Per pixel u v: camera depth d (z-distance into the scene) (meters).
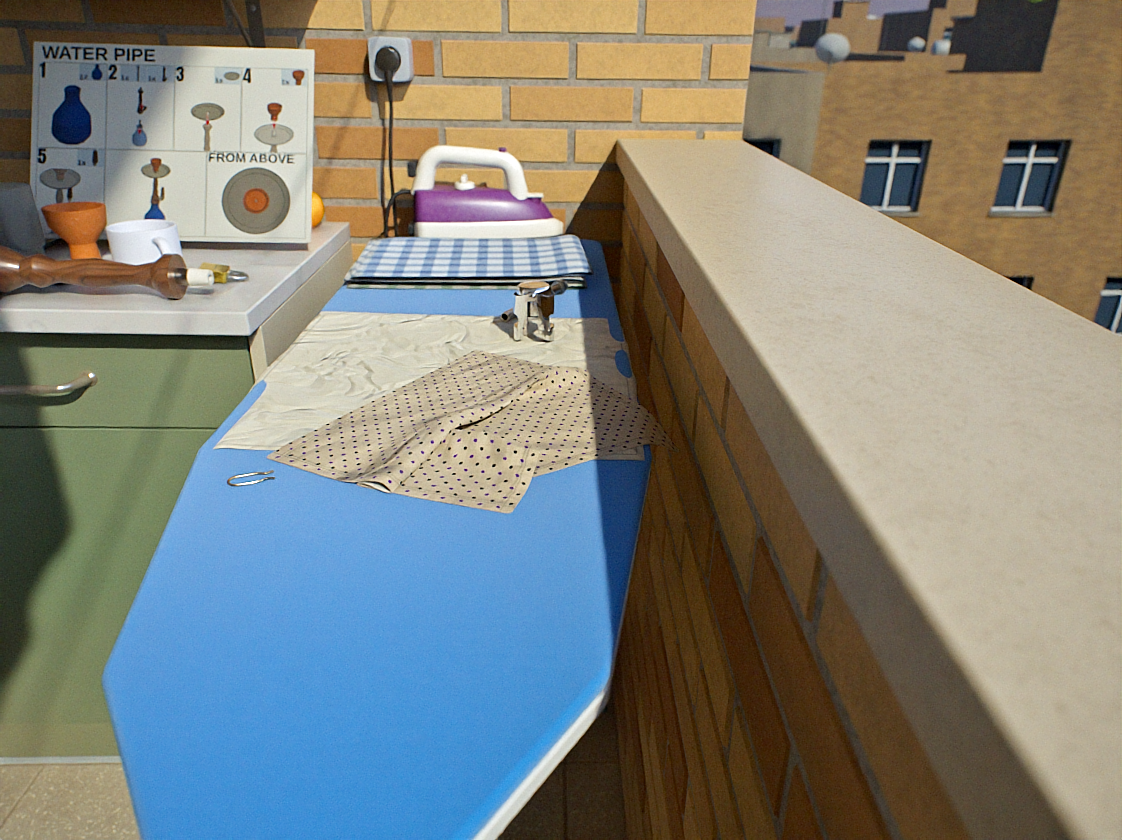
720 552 0.614
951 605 0.247
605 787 1.397
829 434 0.354
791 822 0.433
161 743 0.377
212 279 1.035
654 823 0.981
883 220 0.786
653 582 1.023
